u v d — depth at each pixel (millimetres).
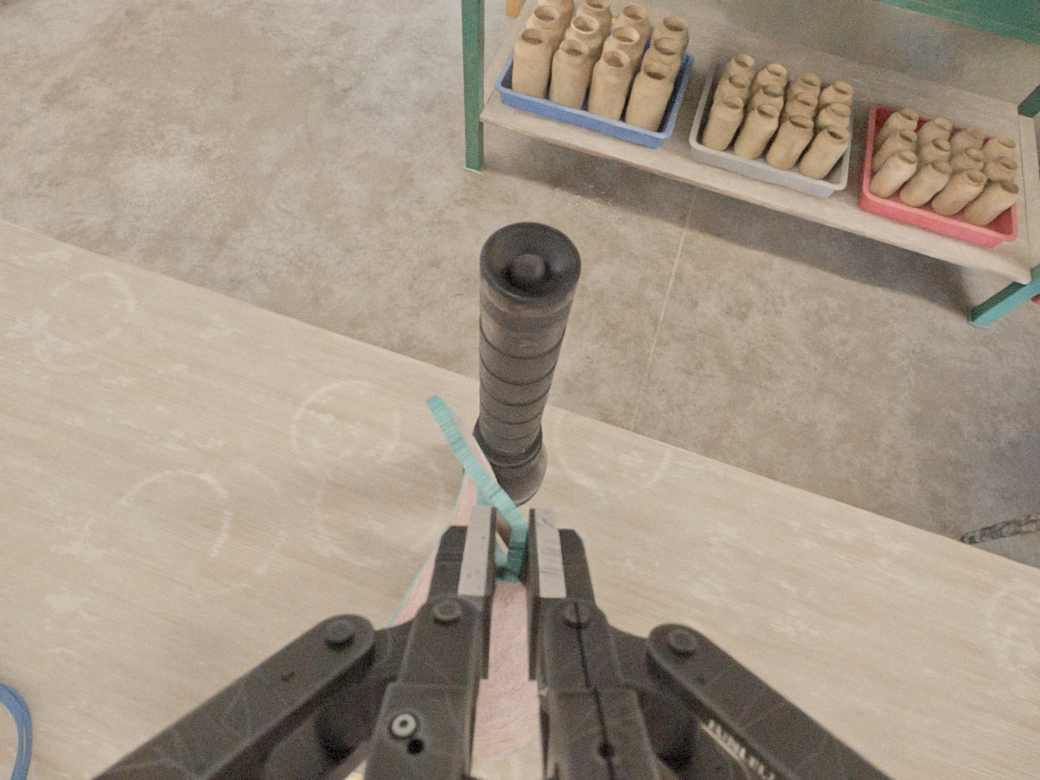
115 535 350
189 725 80
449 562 127
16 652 320
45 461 366
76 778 297
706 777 96
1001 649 357
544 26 1325
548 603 112
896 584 370
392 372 410
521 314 175
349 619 101
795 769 78
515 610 153
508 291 176
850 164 1401
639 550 368
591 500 380
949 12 908
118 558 344
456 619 102
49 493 358
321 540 357
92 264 431
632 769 72
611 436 401
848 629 356
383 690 96
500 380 222
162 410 386
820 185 1294
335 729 96
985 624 363
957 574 376
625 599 354
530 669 117
